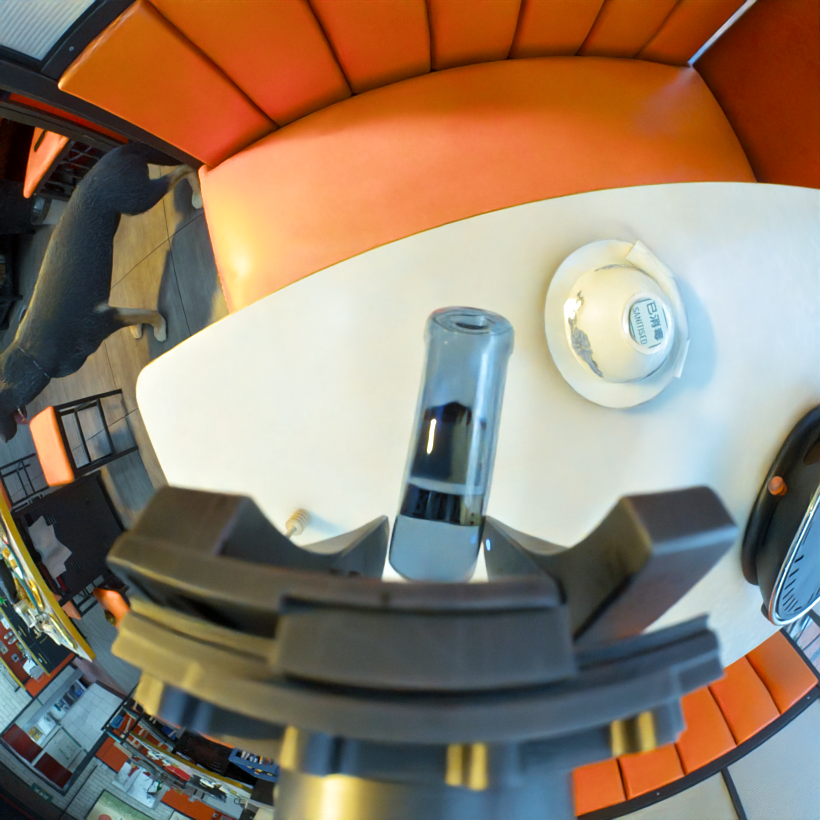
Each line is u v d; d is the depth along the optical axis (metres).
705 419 0.278
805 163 0.219
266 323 0.308
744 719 0.351
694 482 0.294
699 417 0.279
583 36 0.337
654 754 0.455
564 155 0.469
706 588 0.324
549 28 0.324
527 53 0.421
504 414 0.303
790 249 0.207
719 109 0.353
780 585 0.198
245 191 0.544
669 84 0.363
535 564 0.072
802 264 0.206
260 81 0.363
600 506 0.313
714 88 0.333
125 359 1.176
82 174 0.882
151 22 0.132
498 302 0.282
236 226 0.566
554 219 0.257
